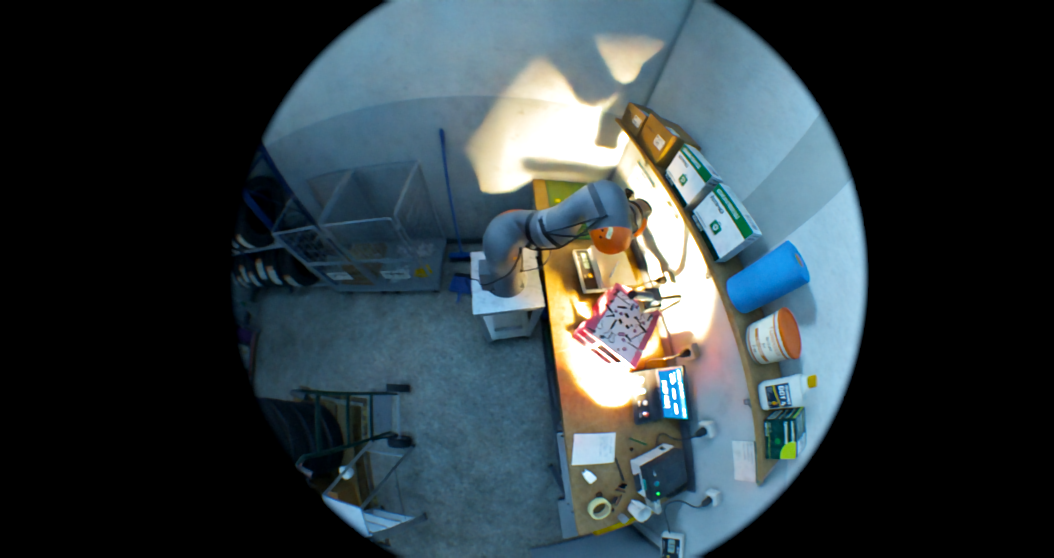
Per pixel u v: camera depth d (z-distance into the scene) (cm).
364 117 84.4
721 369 71.0
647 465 66.5
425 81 79.7
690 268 91.8
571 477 70.0
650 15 55.2
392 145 108.5
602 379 94.3
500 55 76.7
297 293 146.9
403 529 60.9
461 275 200.9
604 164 151.9
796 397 27.0
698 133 75.5
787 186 41.8
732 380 64.6
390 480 100.4
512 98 100.5
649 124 81.4
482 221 194.4
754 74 37.5
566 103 106.9
